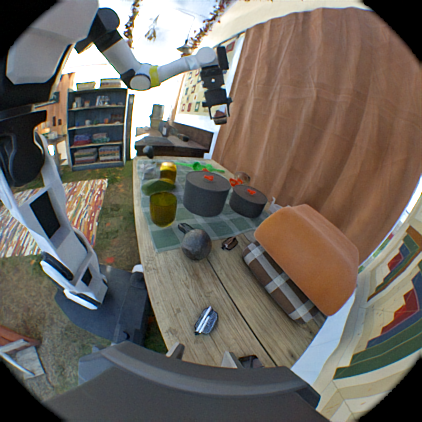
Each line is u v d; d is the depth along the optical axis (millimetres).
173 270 293
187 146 1091
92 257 414
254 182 833
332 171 434
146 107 2281
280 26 316
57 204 239
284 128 599
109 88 1417
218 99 428
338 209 423
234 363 60
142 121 2429
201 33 942
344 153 374
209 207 453
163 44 1194
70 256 285
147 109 2318
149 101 2225
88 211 1255
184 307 229
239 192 538
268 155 708
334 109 353
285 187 653
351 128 313
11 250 420
